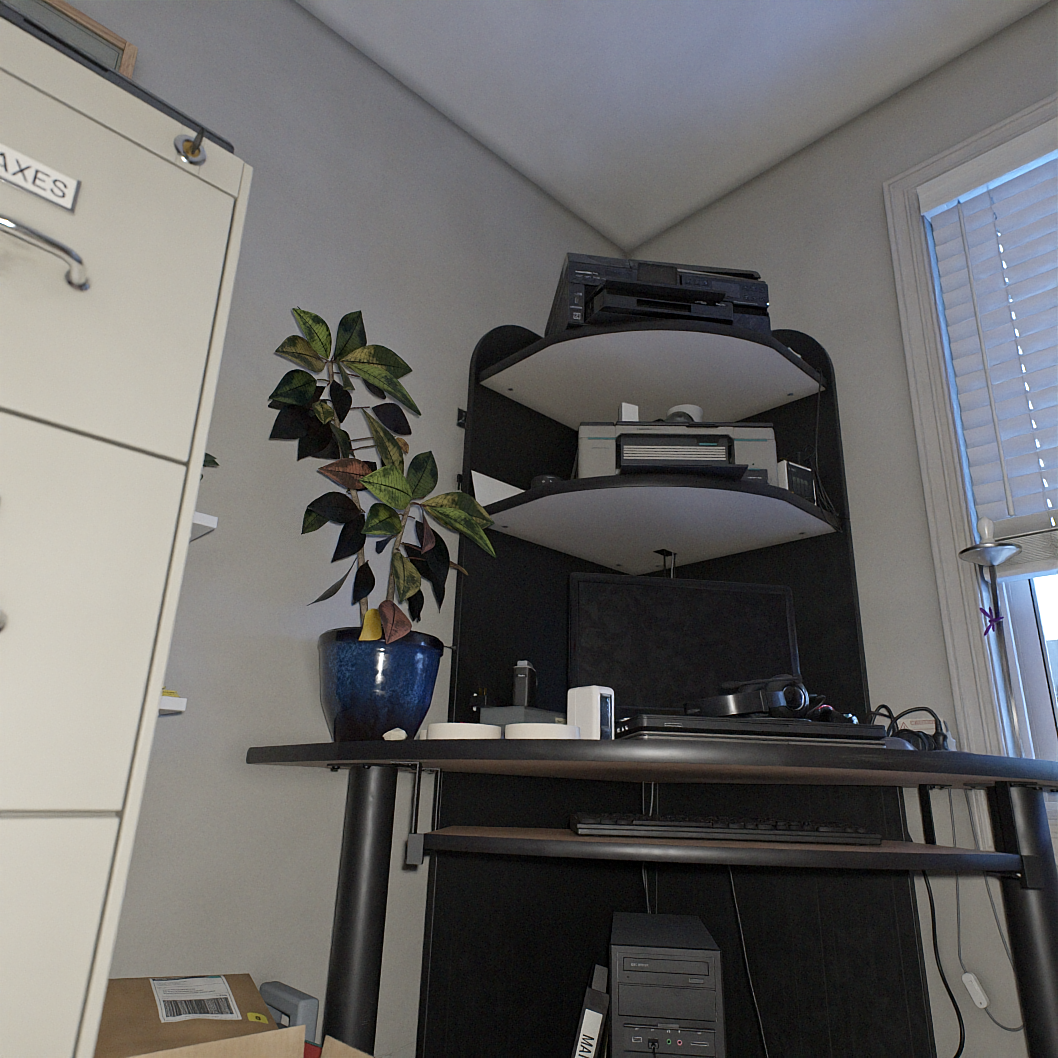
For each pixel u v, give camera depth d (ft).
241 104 5.572
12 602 2.024
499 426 6.326
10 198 2.230
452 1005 4.697
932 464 5.711
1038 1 5.999
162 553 2.308
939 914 5.032
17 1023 1.862
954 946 4.935
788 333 6.602
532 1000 5.113
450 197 6.900
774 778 4.494
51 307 2.241
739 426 5.621
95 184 2.406
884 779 4.090
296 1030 2.932
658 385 6.223
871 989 4.774
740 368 5.950
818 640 5.752
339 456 5.001
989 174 5.860
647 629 5.277
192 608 4.584
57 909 1.958
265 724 4.742
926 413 5.836
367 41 6.423
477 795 5.145
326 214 5.893
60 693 2.056
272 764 4.604
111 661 2.154
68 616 2.105
